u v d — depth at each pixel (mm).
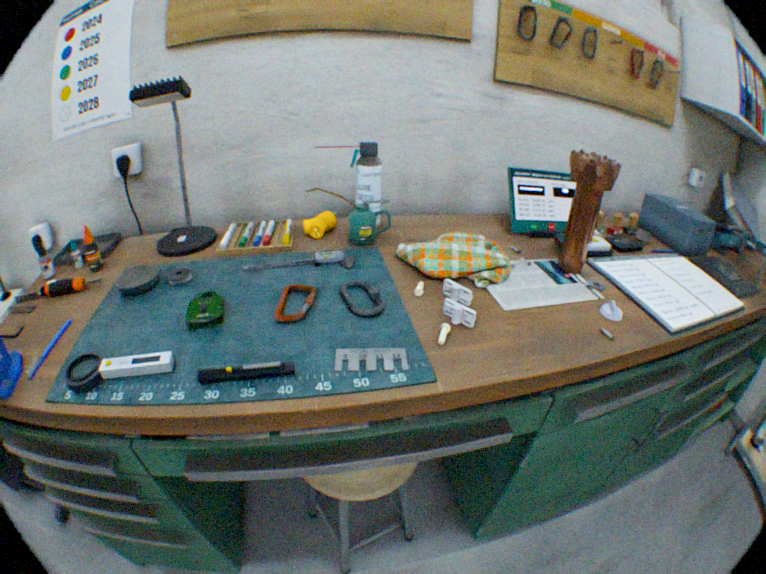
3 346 366
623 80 915
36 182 698
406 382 478
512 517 877
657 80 896
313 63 778
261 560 935
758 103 700
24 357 424
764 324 952
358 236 823
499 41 810
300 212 979
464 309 583
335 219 890
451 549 1015
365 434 506
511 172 916
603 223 1108
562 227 951
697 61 815
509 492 754
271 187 924
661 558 827
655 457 1020
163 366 451
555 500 897
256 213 951
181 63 691
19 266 796
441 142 956
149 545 635
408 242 865
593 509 1097
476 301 659
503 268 708
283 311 602
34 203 726
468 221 1010
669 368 645
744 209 1082
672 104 984
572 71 883
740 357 814
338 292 660
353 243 838
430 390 471
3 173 618
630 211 1221
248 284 670
